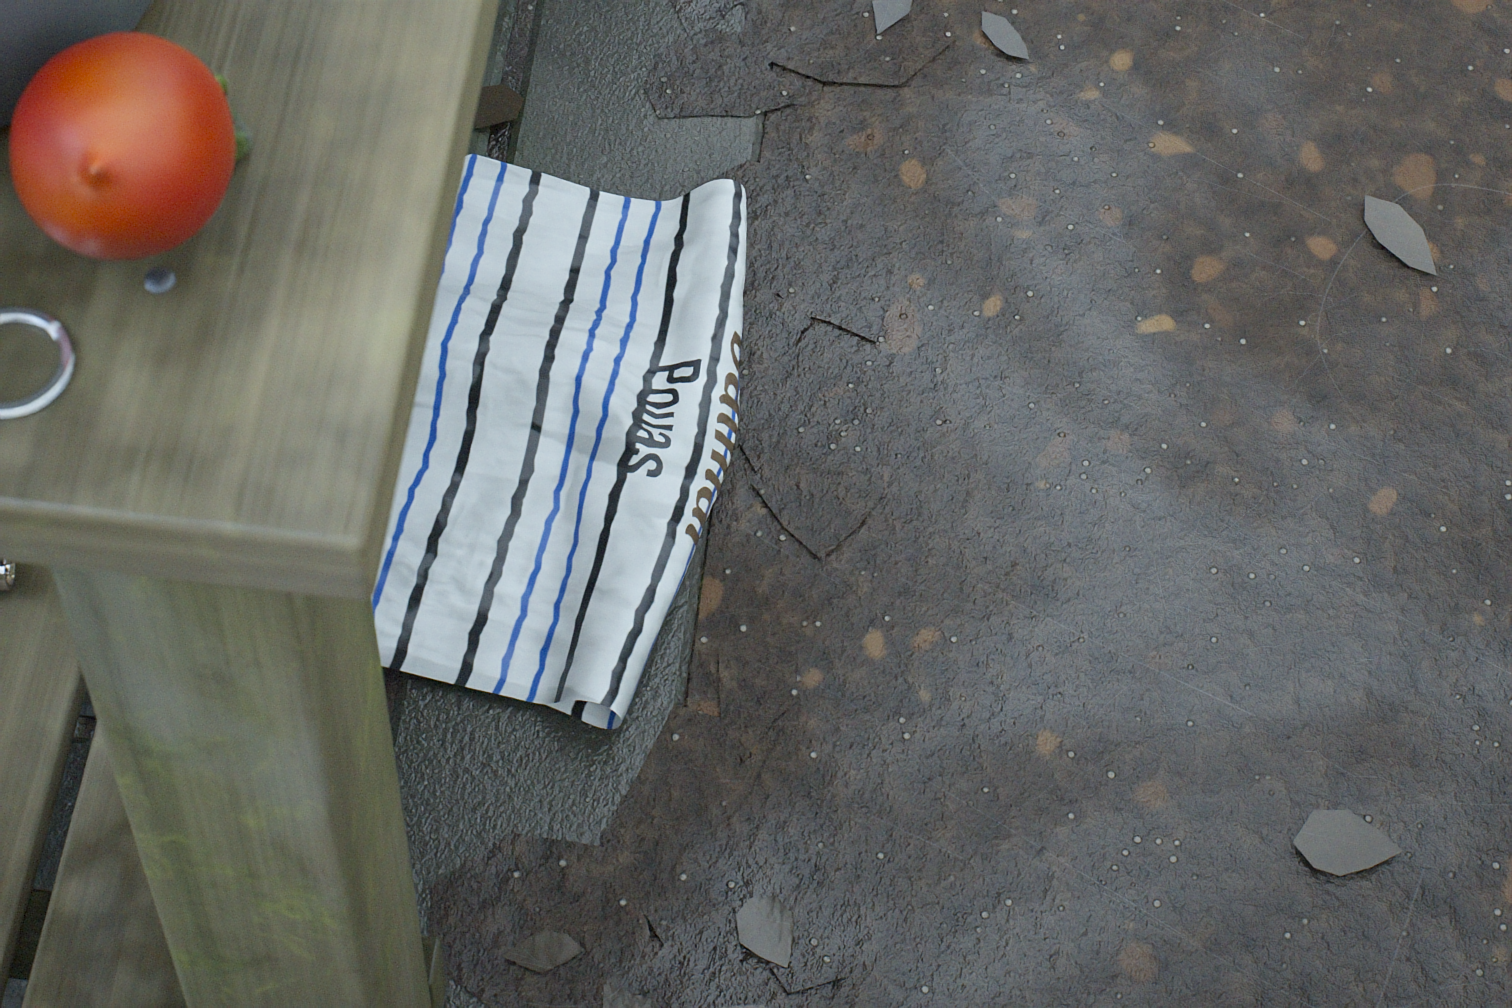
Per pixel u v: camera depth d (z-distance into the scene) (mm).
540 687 1588
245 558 757
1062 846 1552
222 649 875
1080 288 1762
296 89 831
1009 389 1719
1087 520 1668
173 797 960
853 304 1749
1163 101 1847
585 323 1700
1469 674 1616
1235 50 1873
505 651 1598
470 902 1525
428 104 829
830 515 1664
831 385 1718
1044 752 1583
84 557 766
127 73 749
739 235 1742
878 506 1671
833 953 1512
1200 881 1542
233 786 949
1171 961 1516
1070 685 1607
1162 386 1722
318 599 883
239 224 803
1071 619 1631
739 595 1636
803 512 1665
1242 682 1610
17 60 794
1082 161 1818
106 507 750
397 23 846
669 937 1516
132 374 774
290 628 861
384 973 1105
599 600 1591
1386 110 1847
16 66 796
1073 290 1761
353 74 835
